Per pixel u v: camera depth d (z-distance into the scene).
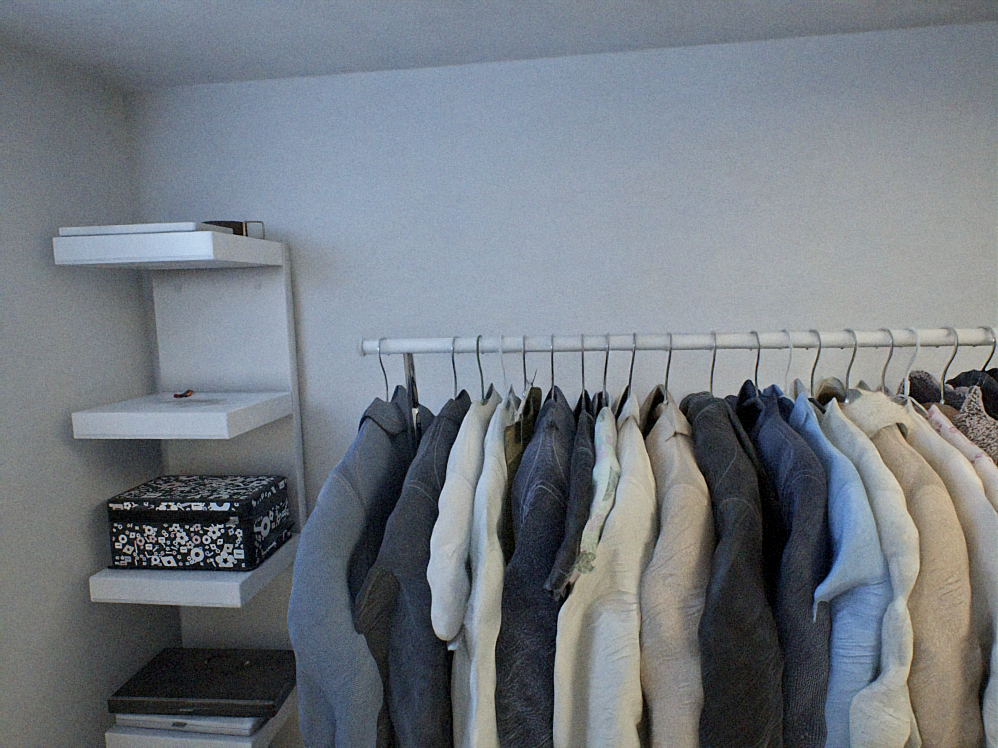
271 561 1.242
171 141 1.334
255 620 1.410
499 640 0.791
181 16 0.975
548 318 1.282
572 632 0.784
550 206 1.248
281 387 1.335
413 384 1.037
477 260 1.284
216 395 1.300
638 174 1.217
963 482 0.745
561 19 1.029
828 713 0.740
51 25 0.996
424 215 1.285
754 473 0.790
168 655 1.369
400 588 0.837
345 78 1.265
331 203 1.307
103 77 1.246
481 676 0.779
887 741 0.704
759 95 1.167
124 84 1.292
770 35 1.130
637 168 1.215
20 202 1.096
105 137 1.290
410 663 0.828
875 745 0.708
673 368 1.263
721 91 1.175
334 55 1.160
